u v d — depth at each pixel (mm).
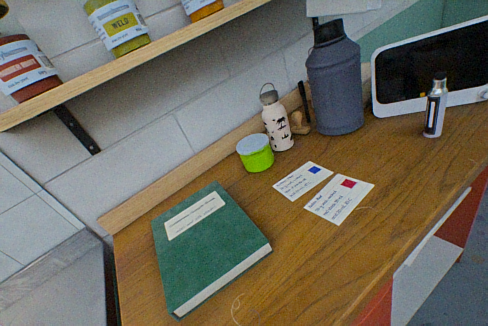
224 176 682
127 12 413
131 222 676
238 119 769
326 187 489
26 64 369
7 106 472
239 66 707
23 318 531
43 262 589
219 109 721
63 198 580
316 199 473
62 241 606
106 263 592
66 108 523
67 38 484
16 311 560
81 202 604
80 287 540
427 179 412
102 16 402
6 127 349
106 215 632
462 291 934
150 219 653
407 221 366
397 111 588
